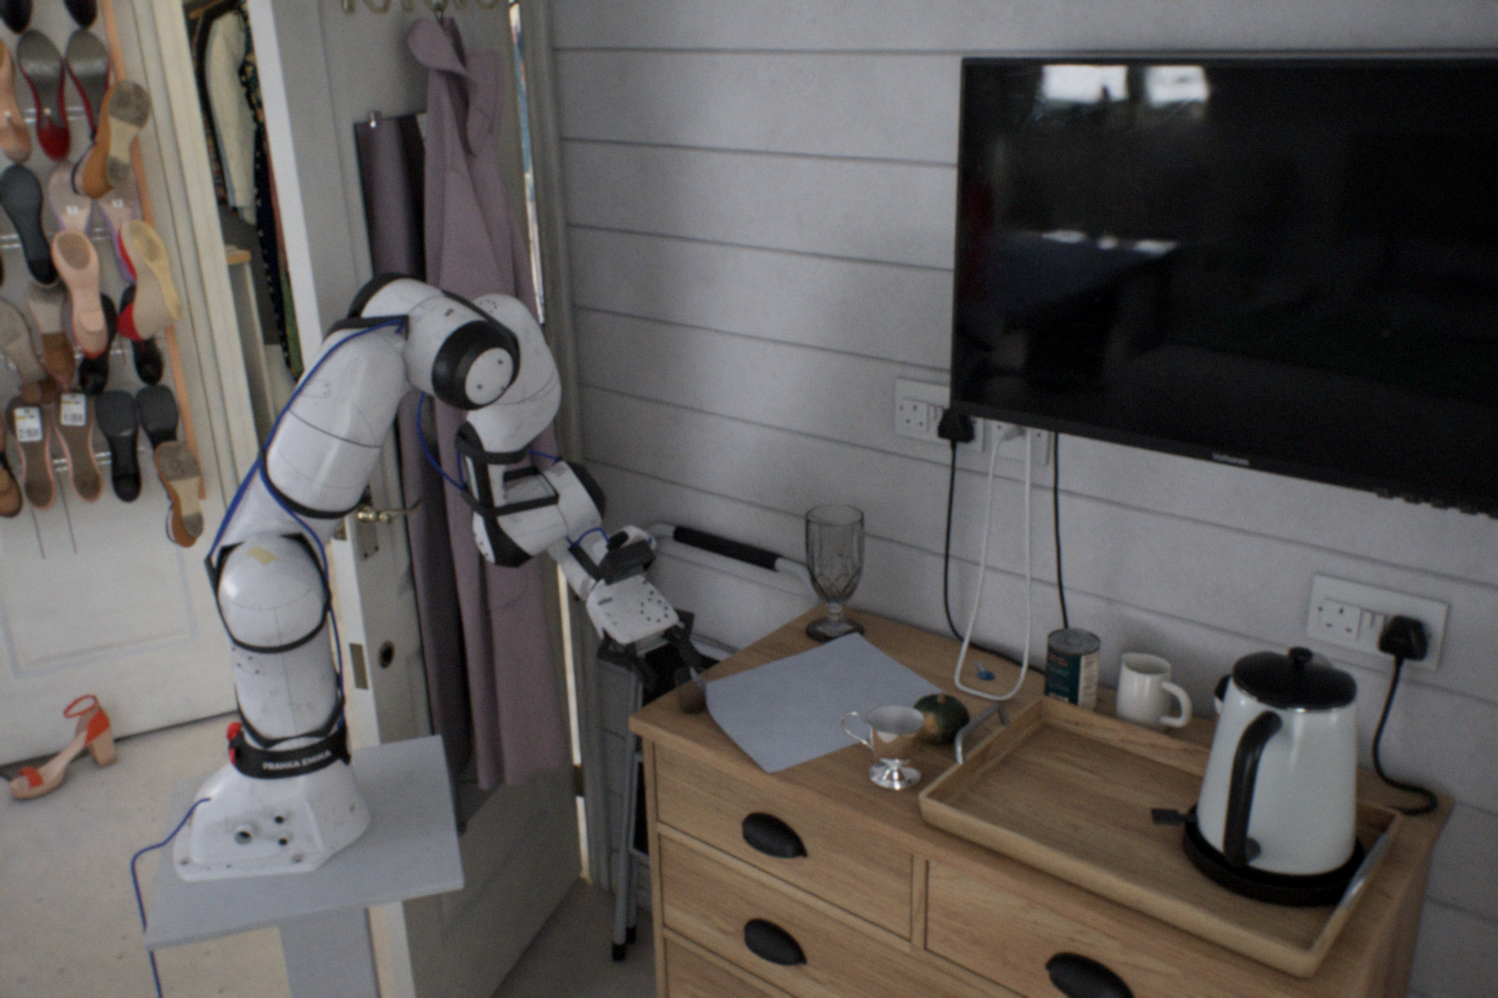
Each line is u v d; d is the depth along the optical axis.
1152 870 1.440
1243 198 1.407
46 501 2.943
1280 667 1.388
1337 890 1.378
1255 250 1.415
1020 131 1.543
